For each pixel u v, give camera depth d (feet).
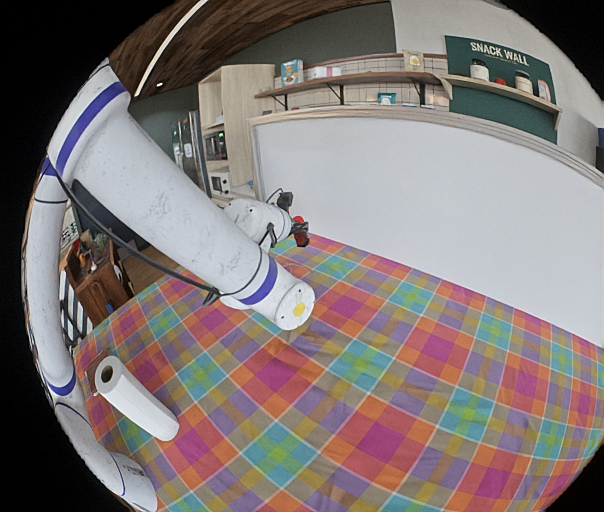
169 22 1.304
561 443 0.823
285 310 1.420
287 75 4.912
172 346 1.982
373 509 0.917
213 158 6.484
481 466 1.022
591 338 1.532
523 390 1.440
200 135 6.382
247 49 5.471
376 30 3.327
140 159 0.554
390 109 1.956
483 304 2.346
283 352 2.006
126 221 0.645
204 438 1.288
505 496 0.701
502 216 1.940
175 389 1.598
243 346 2.047
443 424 1.386
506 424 1.242
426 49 3.108
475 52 2.475
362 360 1.925
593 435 0.547
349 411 1.559
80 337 3.924
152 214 0.679
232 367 1.856
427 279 2.742
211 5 1.525
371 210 2.892
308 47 4.498
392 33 3.208
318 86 4.851
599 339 1.420
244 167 6.507
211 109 6.080
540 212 1.636
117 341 1.914
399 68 3.746
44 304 0.412
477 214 2.111
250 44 5.213
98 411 1.091
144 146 0.559
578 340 1.648
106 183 0.479
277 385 1.740
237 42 4.653
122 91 0.344
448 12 2.012
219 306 2.470
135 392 0.967
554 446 0.848
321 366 1.890
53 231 0.460
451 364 1.808
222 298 1.759
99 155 0.395
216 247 0.956
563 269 1.660
